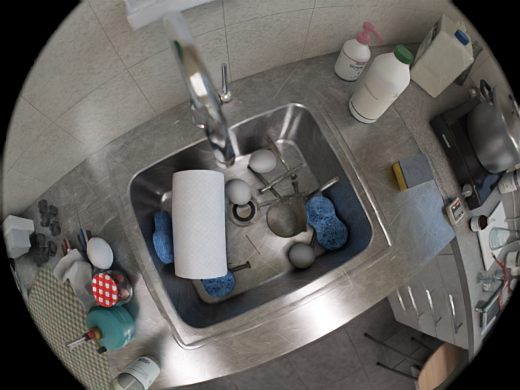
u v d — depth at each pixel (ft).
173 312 1.474
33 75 0.656
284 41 1.621
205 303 1.996
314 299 1.547
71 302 1.400
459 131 1.664
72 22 0.594
